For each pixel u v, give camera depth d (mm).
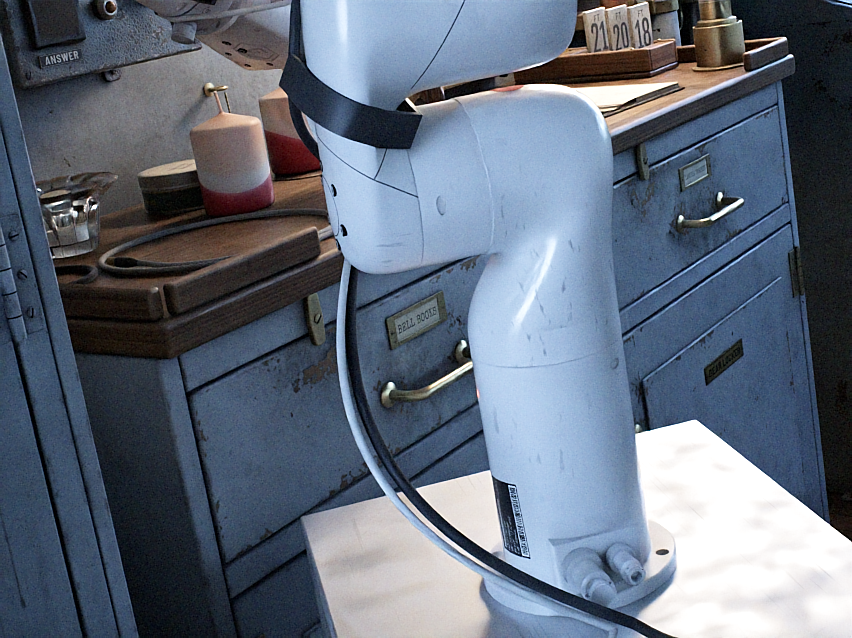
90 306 981
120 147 1459
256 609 1036
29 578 782
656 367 1555
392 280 1170
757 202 1782
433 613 846
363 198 749
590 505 817
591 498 816
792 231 1878
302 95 750
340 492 1118
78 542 810
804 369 1907
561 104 791
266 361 1046
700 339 1637
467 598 858
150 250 1203
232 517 1016
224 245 1172
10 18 1209
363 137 729
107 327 975
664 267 1572
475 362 830
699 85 1678
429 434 1216
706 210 1661
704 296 1655
